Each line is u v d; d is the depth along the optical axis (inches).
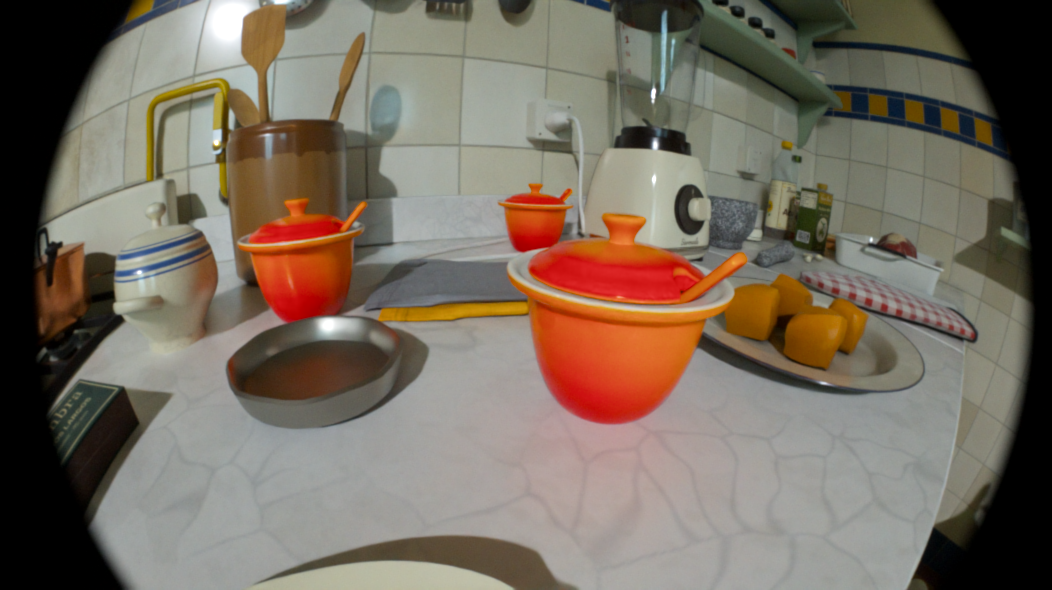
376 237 20.93
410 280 13.51
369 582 3.07
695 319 4.95
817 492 4.56
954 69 14.92
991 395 17.03
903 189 29.19
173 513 3.15
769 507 4.49
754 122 33.00
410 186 21.87
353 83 18.17
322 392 6.69
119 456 3.47
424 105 20.49
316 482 4.74
